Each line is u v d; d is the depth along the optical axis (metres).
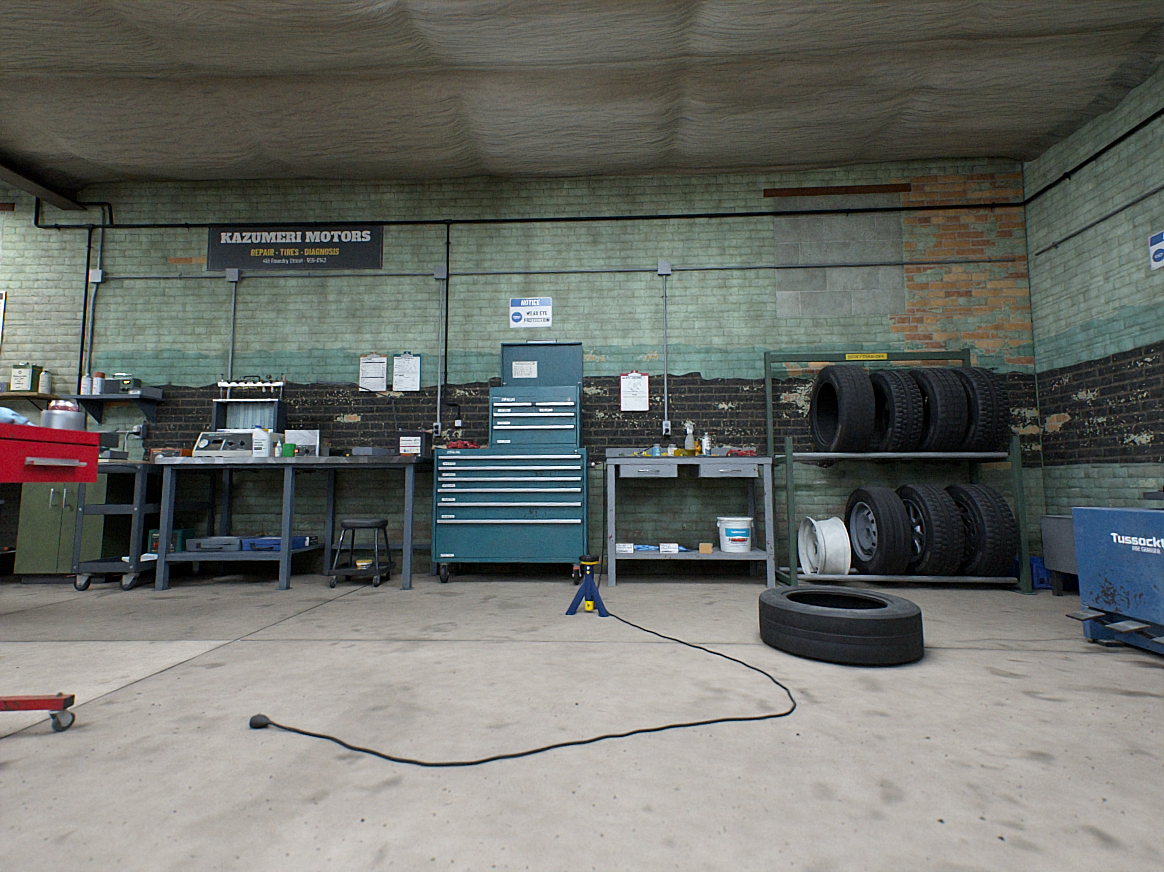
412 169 4.456
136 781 1.385
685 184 4.681
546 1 2.832
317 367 4.685
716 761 1.449
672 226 4.650
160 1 2.838
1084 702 1.873
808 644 2.266
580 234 4.684
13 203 4.933
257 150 4.120
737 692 1.921
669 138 4.100
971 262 4.506
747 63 3.486
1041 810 1.257
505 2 2.815
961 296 4.486
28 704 1.659
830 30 3.146
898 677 2.082
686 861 1.072
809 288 4.550
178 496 4.641
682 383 4.527
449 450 4.055
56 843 1.159
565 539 3.958
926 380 3.856
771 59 3.462
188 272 4.815
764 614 2.486
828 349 4.497
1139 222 3.579
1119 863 1.093
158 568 3.889
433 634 2.664
